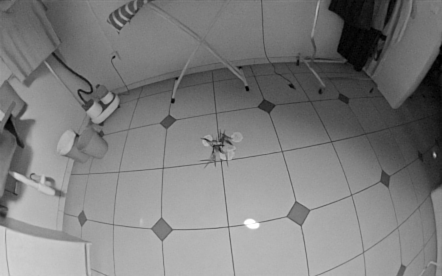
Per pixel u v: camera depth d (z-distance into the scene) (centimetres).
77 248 52.1
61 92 93.7
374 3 42.2
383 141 83.4
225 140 99.8
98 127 126.1
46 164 72.7
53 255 32.0
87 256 59.2
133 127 118.2
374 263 41.8
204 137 102.0
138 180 92.1
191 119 114.5
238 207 78.1
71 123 108.7
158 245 69.1
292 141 95.3
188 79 143.0
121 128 119.8
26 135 53.7
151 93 139.6
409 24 41.3
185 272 60.3
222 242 68.7
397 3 29.8
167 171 93.8
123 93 149.3
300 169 84.8
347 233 58.9
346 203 68.4
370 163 77.4
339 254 53.6
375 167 75.0
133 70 131.3
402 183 62.1
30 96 56.3
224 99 121.9
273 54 136.2
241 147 97.4
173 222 76.3
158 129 113.3
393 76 87.4
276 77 131.2
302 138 95.5
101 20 78.4
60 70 88.4
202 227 73.9
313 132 96.9
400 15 36.1
